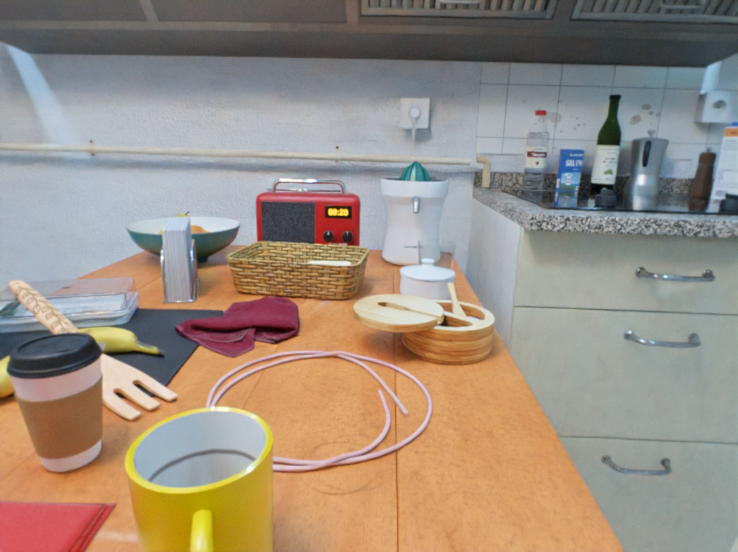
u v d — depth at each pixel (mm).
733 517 1036
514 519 350
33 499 355
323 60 1367
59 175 1489
